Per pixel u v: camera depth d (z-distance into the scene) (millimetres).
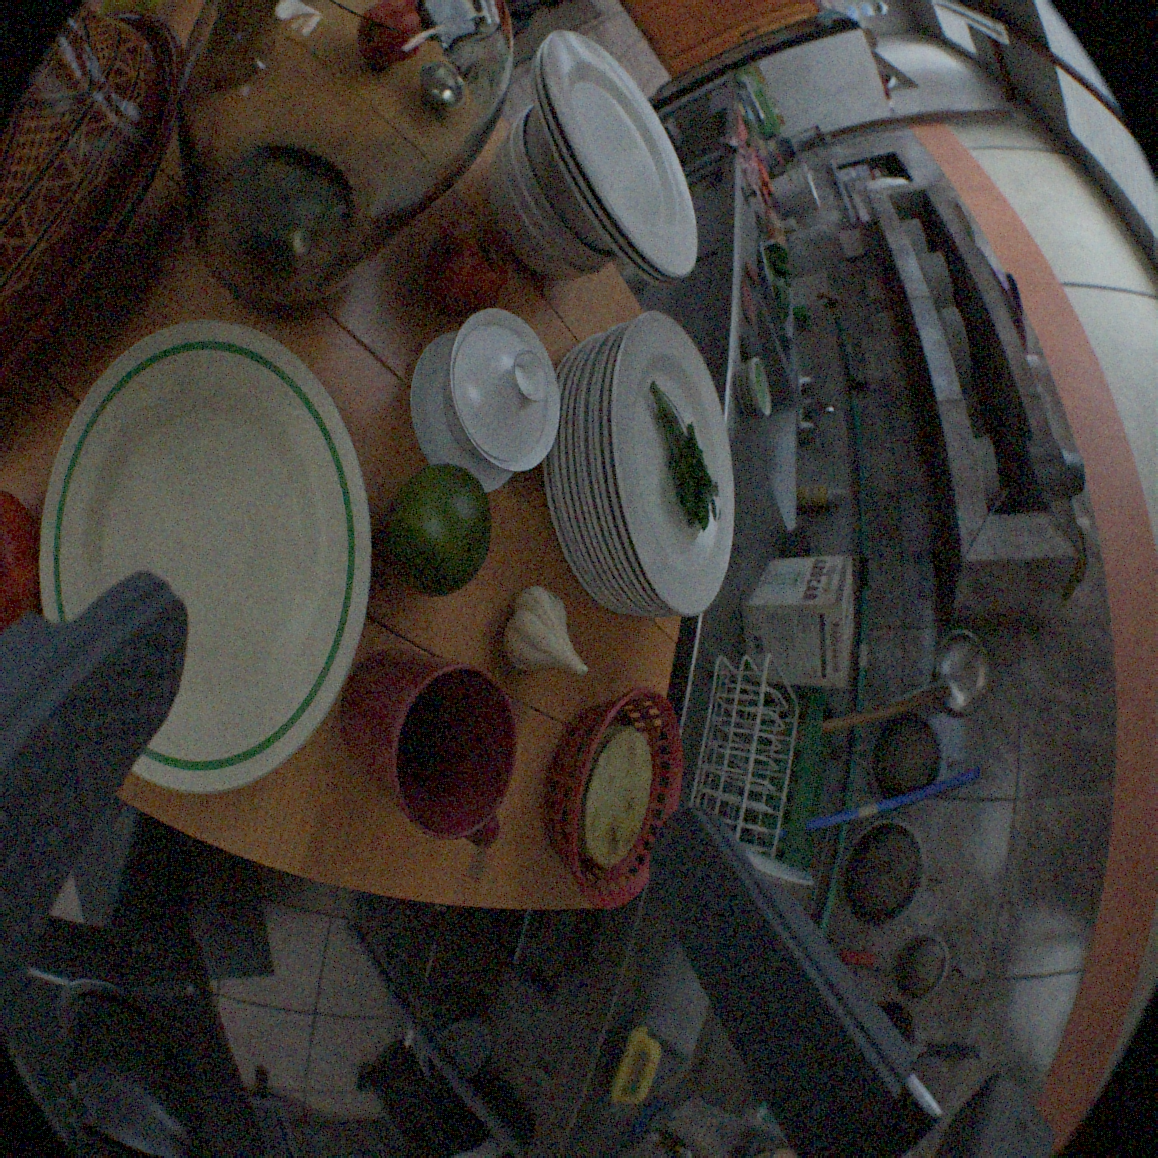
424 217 296
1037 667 561
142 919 251
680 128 2117
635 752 428
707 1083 718
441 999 1019
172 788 134
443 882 305
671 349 397
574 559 385
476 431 268
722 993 61
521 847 367
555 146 224
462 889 318
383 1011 1026
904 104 1318
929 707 767
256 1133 174
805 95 1552
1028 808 480
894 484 1009
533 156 269
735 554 746
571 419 349
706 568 435
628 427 333
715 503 468
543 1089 974
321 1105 770
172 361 136
